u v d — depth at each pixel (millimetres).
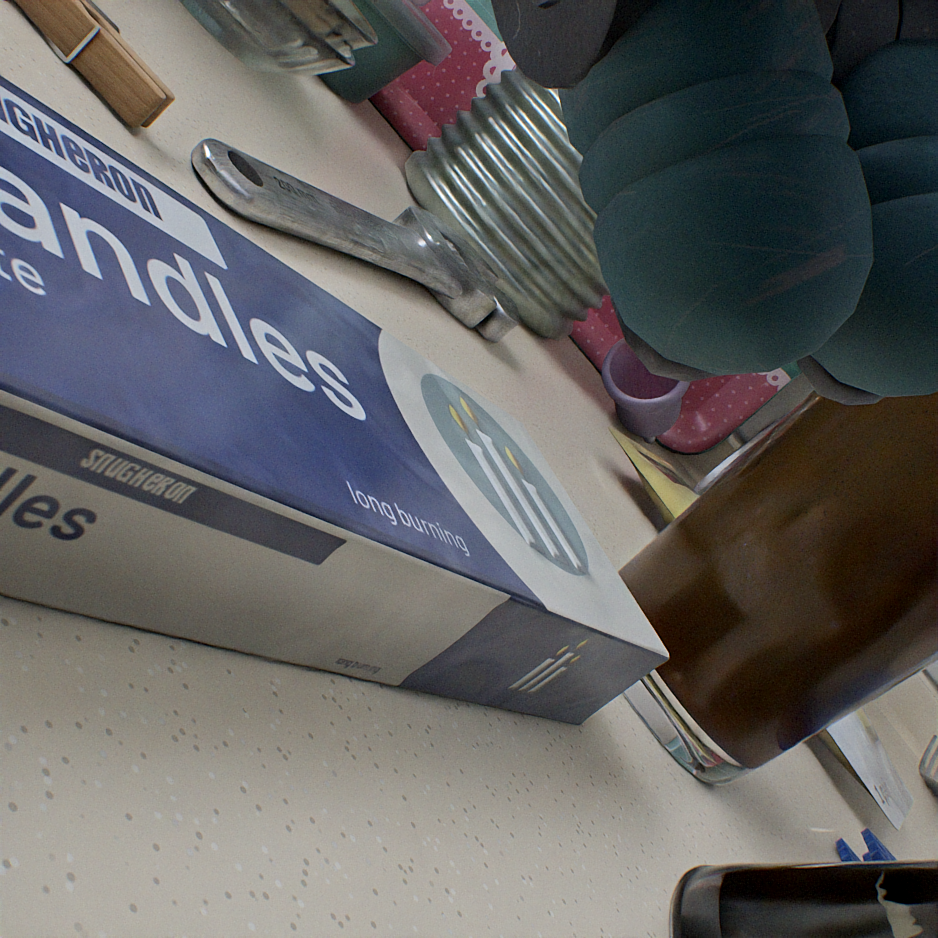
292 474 125
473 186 500
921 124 61
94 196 132
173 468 106
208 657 133
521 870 161
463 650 167
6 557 105
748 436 701
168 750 115
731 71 51
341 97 559
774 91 50
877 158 61
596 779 210
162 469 105
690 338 54
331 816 131
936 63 62
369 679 161
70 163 133
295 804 127
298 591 133
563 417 449
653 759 246
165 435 107
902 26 62
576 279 514
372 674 160
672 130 51
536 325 524
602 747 225
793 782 347
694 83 51
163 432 107
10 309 98
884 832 421
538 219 493
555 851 174
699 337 54
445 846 148
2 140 120
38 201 118
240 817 117
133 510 108
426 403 192
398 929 126
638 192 53
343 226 311
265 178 277
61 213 121
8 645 106
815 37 52
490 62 655
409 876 136
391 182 500
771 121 50
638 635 204
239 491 113
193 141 280
